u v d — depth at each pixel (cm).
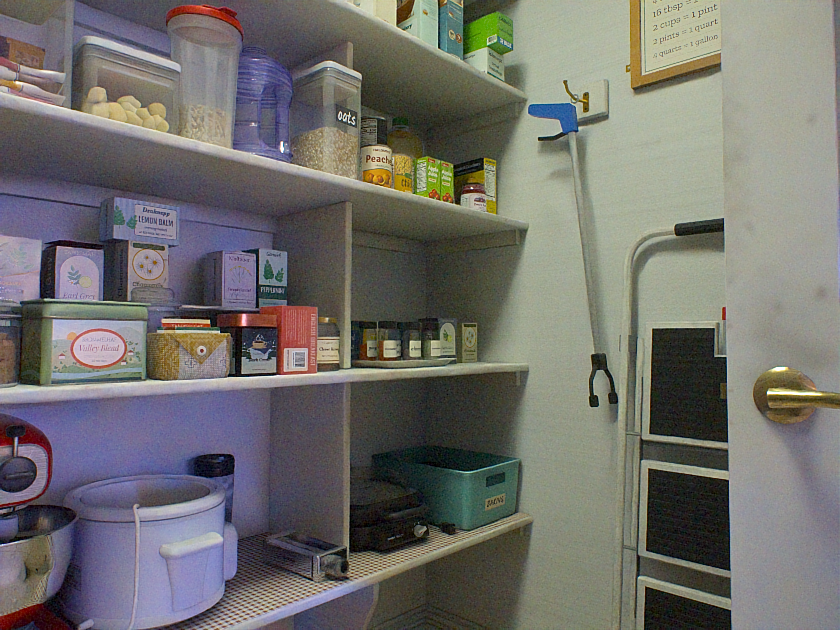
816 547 68.2
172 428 138.5
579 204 154.8
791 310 70.4
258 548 143.0
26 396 84.1
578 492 161.8
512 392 176.8
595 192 161.3
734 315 74.0
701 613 128.8
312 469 144.3
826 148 69.0
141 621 99.5
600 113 159.2
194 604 104.8
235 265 129.6
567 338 165.4
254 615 108.5
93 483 118.6
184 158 106.9
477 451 184.5
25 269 99.0
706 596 128.9
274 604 113.0
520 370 170.2
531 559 170.7
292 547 128.5
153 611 100.4
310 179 120.8
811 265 69.4
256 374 112.0
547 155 171.5
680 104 147.1
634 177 154.2
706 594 129.2
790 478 69.9
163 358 100.1
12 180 115.7
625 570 152.5
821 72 69.5
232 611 110.1
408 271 195.1
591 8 163.8
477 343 185.9
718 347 134.9
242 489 150.8
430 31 155.3
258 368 112.3
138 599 99.8
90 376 92.0
